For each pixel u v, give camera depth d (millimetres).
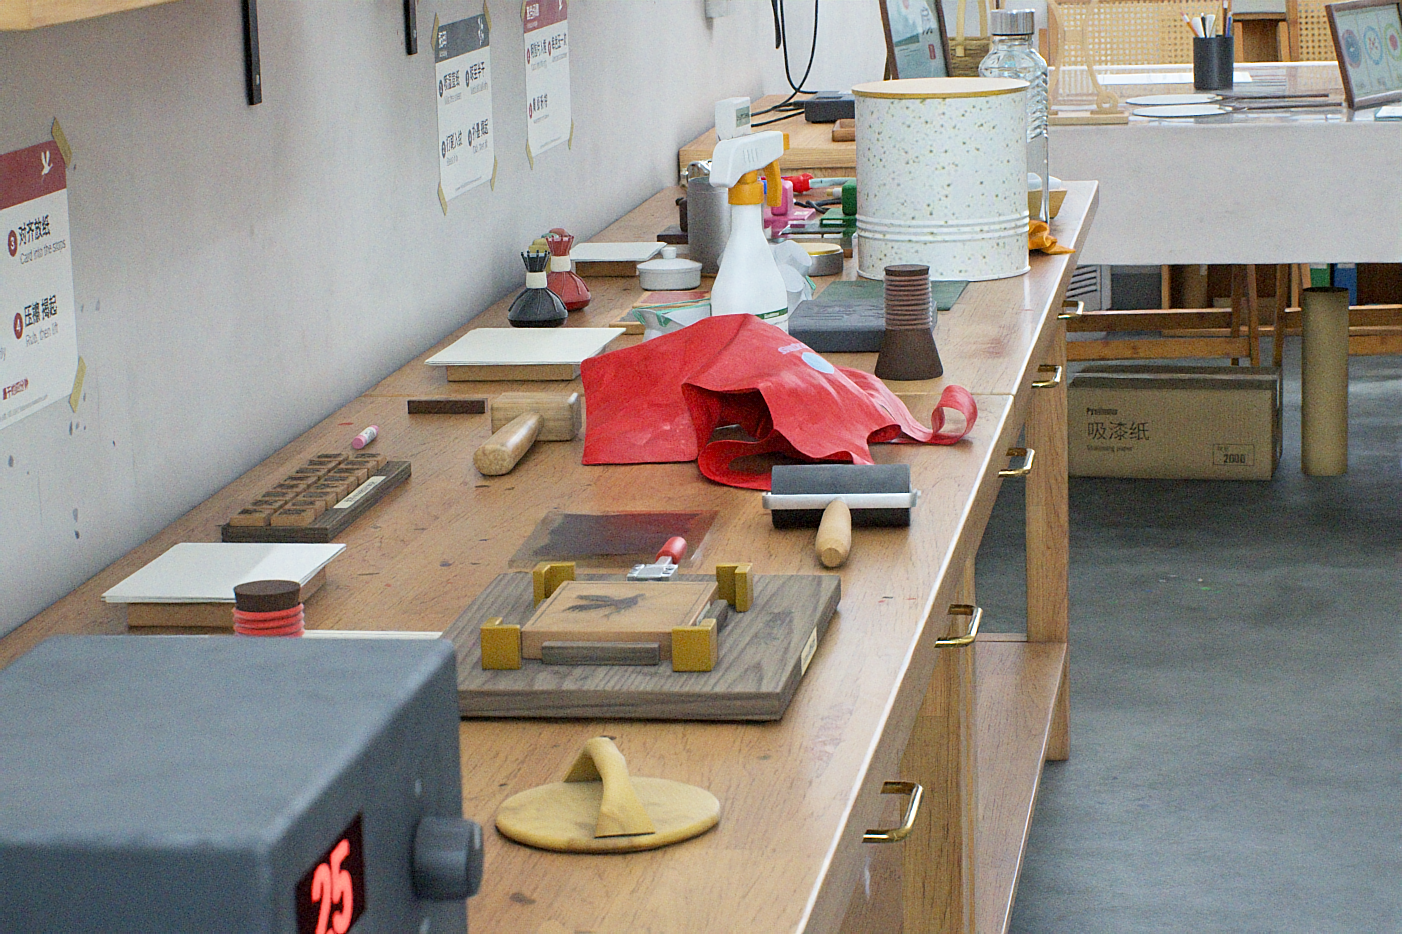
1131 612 5592
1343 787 4579
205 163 2680
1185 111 6130
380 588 2337
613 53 4387
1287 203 5894
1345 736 4824
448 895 1040
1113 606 5637
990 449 2770
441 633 2200
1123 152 5922
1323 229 5893
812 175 4846
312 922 927
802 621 2117
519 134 3826
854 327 3270
